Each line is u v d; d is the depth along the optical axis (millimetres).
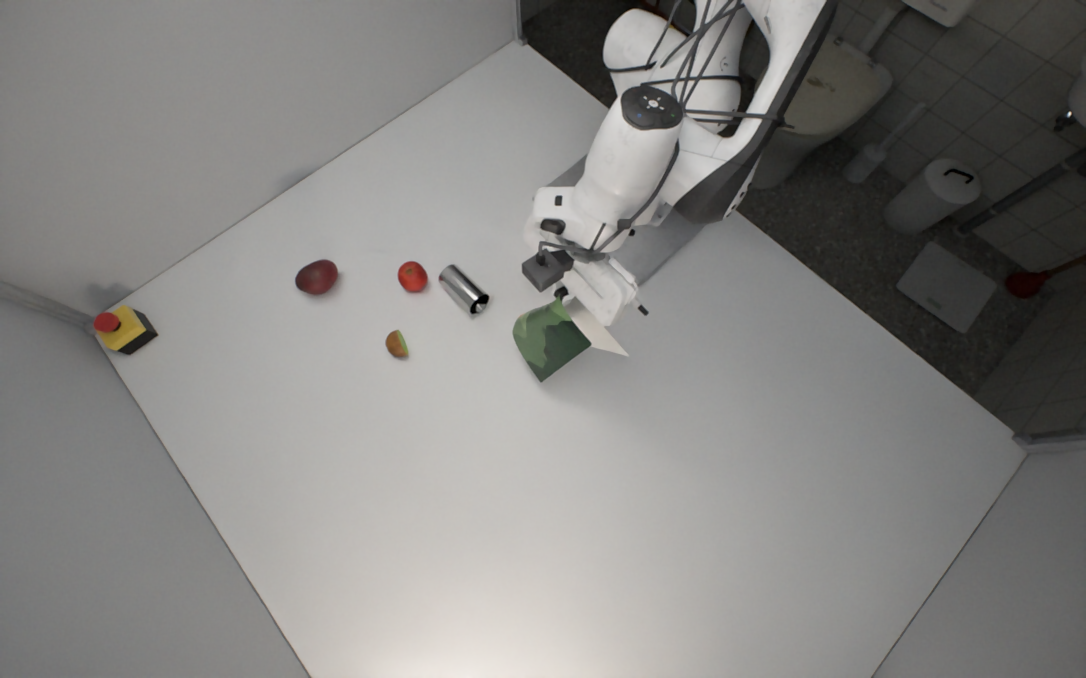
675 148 526
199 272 1014
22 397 686
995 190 1763
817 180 2009
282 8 812
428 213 1064
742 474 869
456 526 839
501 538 832
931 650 717
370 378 932
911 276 1826
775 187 1998
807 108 1554
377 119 1124
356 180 1095
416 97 1159
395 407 912
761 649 774
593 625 786
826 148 2068
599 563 818
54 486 621
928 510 847
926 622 763
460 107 1170
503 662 768
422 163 1111
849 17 1754
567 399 917
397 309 983
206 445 888
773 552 824
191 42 756
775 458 878
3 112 660
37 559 531
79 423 745
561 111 1165
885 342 956
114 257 918
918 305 1810
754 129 508
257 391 924
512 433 895
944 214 1761
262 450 885
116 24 677
